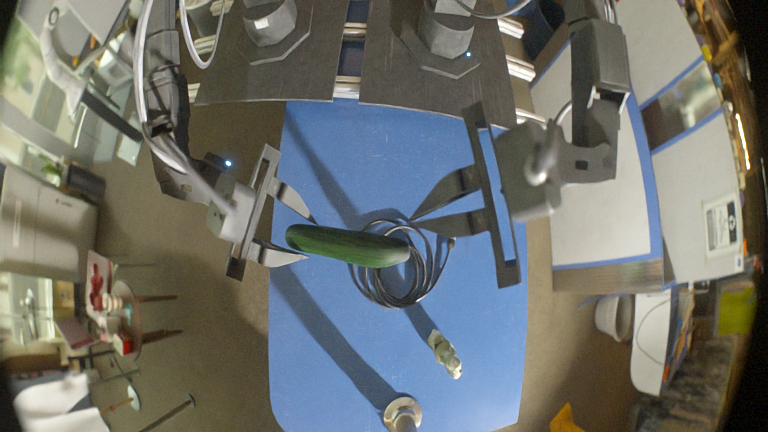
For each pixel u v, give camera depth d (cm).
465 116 21.7
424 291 43.9
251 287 130.0
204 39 50.3
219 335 123.5
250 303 128.4
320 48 48.8
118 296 77.7
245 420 114.4
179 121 21.0
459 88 48.2
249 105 150.2
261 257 28.1
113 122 113.1
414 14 50.6
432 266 44.7
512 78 163.0
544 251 139.8
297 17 49.5
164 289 125.4
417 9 51.0
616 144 13.0
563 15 141.8
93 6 51.4
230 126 147.2
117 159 140.3
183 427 107.4
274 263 29.4
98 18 60.9
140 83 13.6
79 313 104.5
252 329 125.7
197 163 21.3
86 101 77.9
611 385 119.7
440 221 23.3
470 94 48.1
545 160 7.1
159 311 122.2
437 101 47.3
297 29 48.7
